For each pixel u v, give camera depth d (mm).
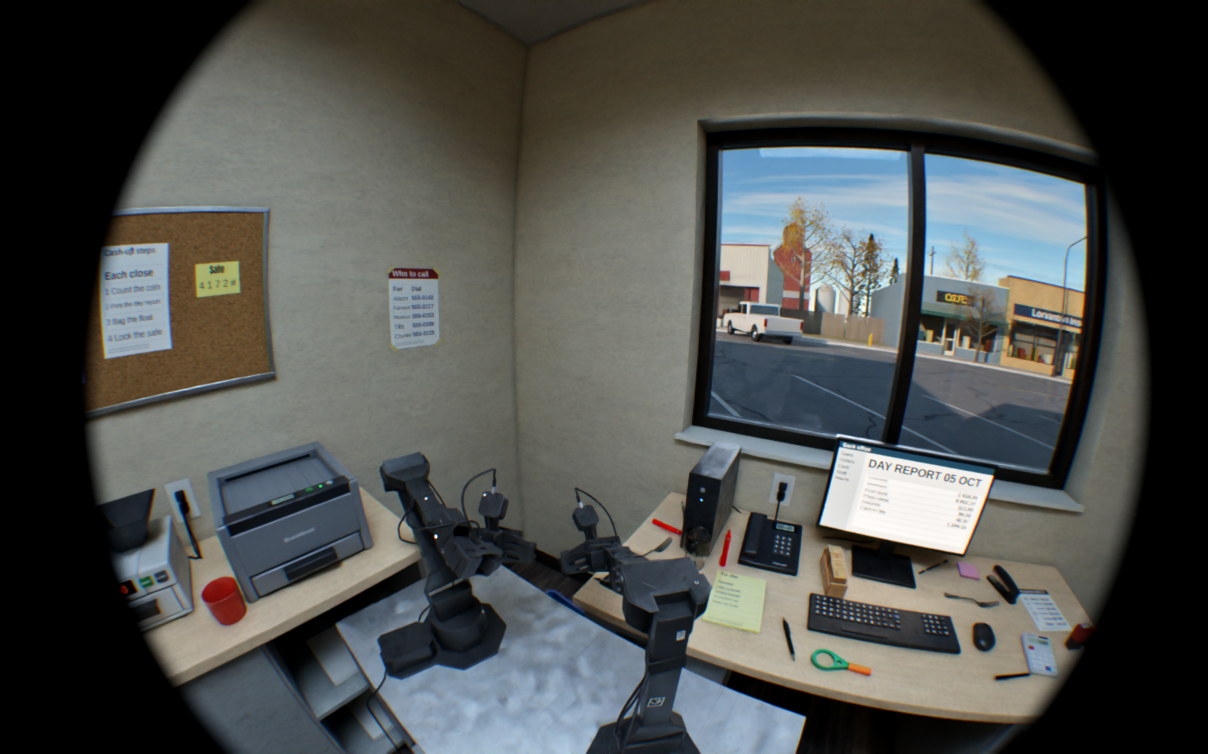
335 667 735
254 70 547
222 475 655
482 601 834
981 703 419
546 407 1764
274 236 782
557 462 1798
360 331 1105
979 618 651
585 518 762
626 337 1476
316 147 812
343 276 1013
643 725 394
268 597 567
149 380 514
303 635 819
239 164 624
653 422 1488
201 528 652
